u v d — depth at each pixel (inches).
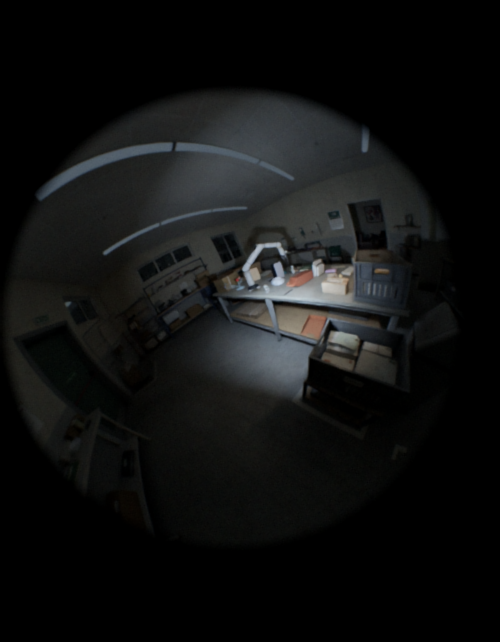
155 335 146.09
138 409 54.36
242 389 49.90
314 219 100.83
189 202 68.75
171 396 59.50
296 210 109.31
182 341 121.08
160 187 36.03
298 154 24.00
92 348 51.45
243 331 90.98
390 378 8.44
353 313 39.68
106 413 34.85
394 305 11.72
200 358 83.56
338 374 17.26
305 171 43.24
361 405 12.63
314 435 20.74
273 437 26.46
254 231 188.62
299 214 110.84
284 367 50.45
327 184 53.52
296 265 154.43
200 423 39.92
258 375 53.23
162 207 57.31
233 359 69.94
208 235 159.86
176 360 93.65
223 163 33.95
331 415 23.01
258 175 53.01
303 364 46.57
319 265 43.72
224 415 40.92
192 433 35.85
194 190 54.78
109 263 75.67
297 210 108.31
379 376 10.65
